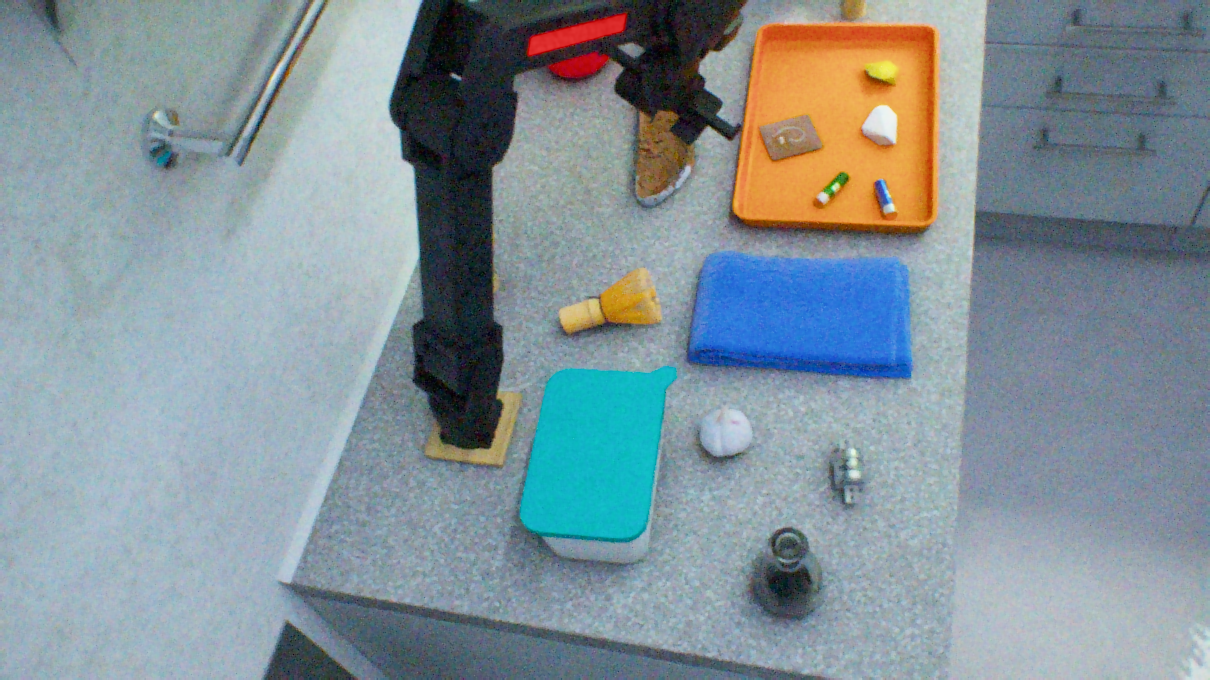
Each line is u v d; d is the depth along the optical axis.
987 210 2.117
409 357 1.182
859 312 1.108
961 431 1.043
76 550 0.775
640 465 0.969
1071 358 2.086
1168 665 1.752
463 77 0.814
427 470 1.100
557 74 1.381
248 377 0.966
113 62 0.759
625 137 1.322
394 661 1.241
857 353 1.081
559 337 1.169
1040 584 1.853
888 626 0.949
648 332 1.157
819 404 1.080
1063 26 1.680
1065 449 1.984
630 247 1.225
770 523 1.017
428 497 1.083
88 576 0.790
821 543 0.999
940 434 1.044
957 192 1.204
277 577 1.050
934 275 1.147
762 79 1.341
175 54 0.823
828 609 0.964
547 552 1.032
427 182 0.882
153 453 0.848
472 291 0.953
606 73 1.389
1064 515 1.915
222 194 0.899
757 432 1.072
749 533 1.014
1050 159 1.968
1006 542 1.902
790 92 1.322
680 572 1.003
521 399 1.126
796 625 0.960
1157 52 1.724
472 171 0.875
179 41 0.825
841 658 0.939
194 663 0.932
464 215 0.891
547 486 0.971
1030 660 1.786
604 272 1.210
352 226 1.123
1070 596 1.835
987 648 1.806
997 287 2.198
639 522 0.939
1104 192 2.008
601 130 1.334
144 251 0.812
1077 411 2.022
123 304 0.796
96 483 0.788
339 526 1.078
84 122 0.738
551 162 1.316
